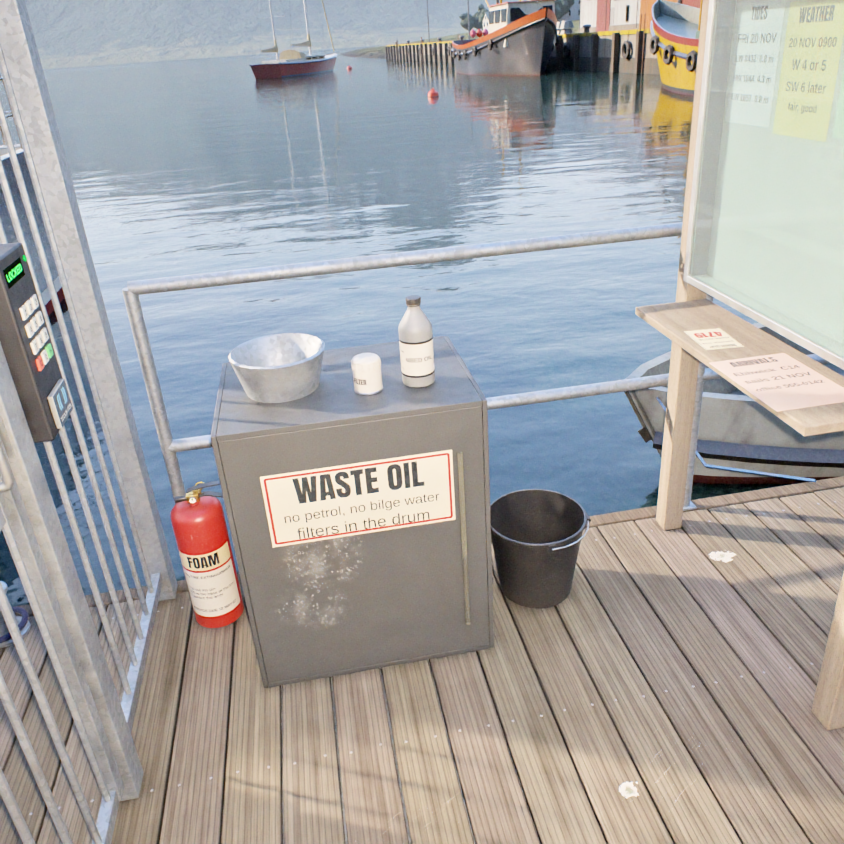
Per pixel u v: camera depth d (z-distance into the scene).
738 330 2.137
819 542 2.673
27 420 1.536
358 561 2.086
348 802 1.871
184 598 2.619
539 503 2.582
